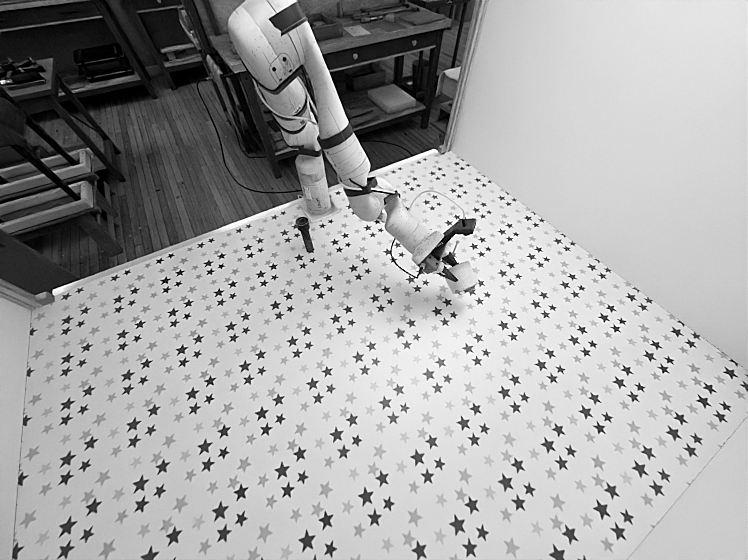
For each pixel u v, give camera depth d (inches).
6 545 20.85
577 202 35.35
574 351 29.54
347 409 26.45
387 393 27.24
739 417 25.99
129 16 125.33
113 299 33.21
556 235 38.75
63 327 31.21
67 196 71.01
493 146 42.27
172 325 31.32
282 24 14.58
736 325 27.54
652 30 23.82
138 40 131.83
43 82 73.00
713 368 28.51
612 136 29.36
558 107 32.48
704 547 17.94
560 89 31.52
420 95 120.98
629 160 29.03
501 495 22.82
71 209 66.59
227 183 95.25
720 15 20.70
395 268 35.65
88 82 119.64
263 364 28.85
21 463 24.12
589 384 27.66
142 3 111.27
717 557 16.93
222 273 35.28
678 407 26.48
